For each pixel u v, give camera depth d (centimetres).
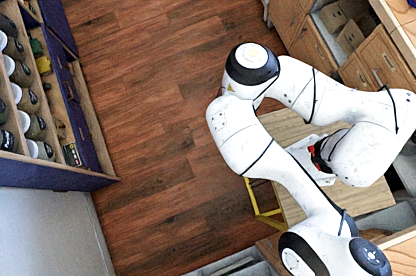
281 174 58.0
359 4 138.1
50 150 116.0
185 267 176.6
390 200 89.9
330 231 49.7
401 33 95.6
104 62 208.0
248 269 121.3
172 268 176.8
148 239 181.0
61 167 117.0
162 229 181.9
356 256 40.9
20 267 106.2
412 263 81.0
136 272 177.2
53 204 143.4
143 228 182.5
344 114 60.8
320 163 79.8
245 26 209.0
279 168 56.3
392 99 57.3
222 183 186.2
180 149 192.1
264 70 55.4
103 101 201.7
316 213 55.8
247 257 154.9
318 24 143.5
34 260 114.7
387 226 122.3
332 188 91.5
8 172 99.3
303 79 60.2
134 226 183.0
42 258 119.7
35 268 113.5
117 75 205.4
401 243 82.2
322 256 44.8
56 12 189.8
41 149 113.2
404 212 123.2
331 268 43.5
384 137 55.3
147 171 190.0
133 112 199.0
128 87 203.0
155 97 200.6
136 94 201.7
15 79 119.6
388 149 55.1
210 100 198.3
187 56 206.0
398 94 58.1
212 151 190.9
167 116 197.3
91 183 164.6
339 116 60.7
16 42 124.6
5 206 110.9
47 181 127.3
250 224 180.2
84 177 145.8
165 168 189.9
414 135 129.9
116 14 215.9
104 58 208.7
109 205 186.5
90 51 210.4
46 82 152.4
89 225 171.9
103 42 211.4
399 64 100.5
